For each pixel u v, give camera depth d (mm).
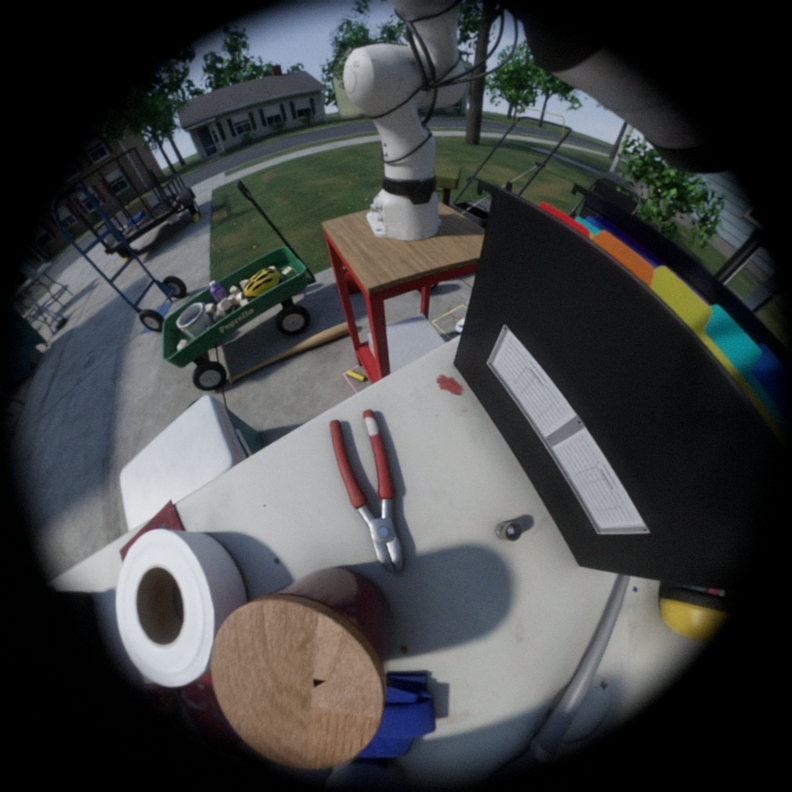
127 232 2113
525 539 214
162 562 152
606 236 107
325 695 75
